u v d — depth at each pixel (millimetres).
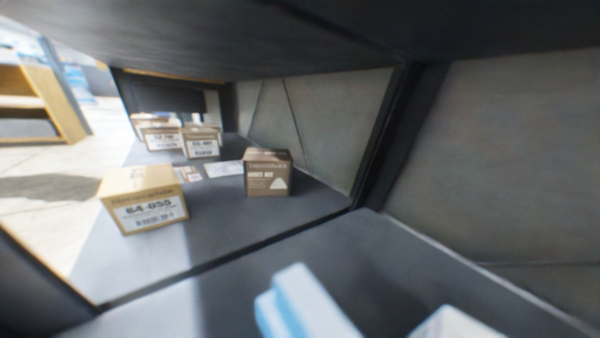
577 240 193
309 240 285
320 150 504
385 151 327
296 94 536
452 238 289
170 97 1241
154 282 204
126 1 145
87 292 188
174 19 173
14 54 1530
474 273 252
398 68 283
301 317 108
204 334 163
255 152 398
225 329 168
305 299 118
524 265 218
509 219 232
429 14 124
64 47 7317
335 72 377
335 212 369
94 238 254
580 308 202
